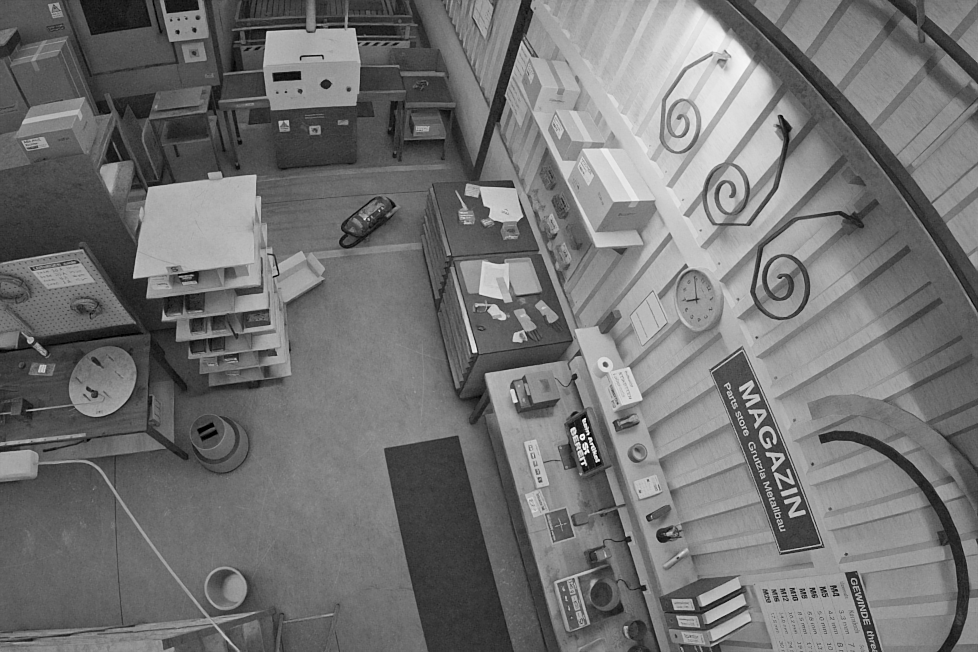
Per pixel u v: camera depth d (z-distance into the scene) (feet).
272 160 15.803
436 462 12.069
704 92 6.281
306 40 12.888
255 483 10.837
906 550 3.963
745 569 6.523
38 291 6.959
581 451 8.905
